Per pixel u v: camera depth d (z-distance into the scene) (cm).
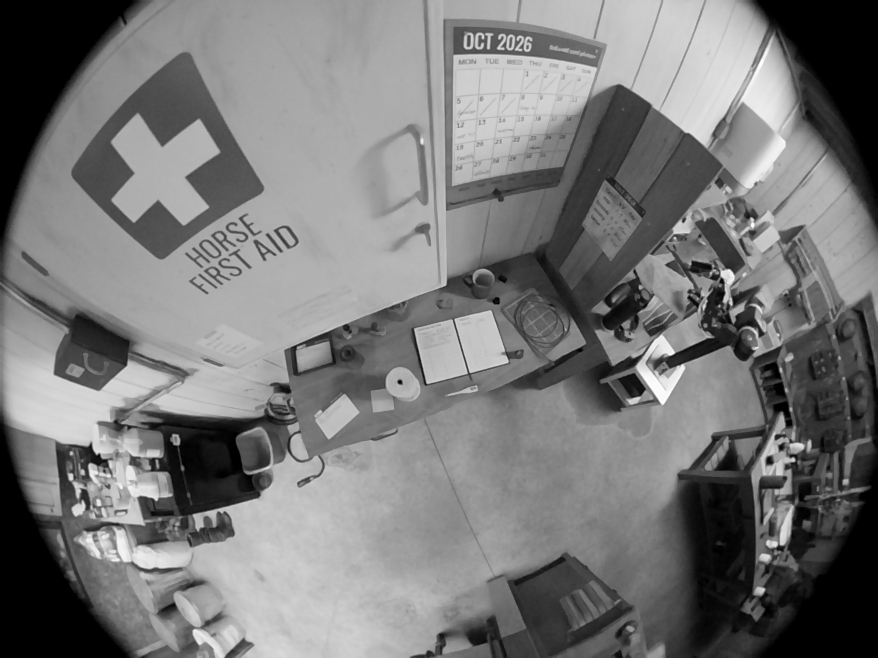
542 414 166.8
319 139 19.8
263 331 43.7
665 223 47.6
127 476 57.8
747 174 50.8
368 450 159.5
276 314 41.4
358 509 144.6
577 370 117.4
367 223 33.3
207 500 92.1
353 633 103.0
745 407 154.0
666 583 102.9
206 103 10.2
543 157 56.9
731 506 93.7
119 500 48.5
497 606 94.0
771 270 132.1
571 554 128.7
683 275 105.2
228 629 71.0
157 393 69.7
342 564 128.2
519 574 125.8
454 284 99.5
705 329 74.2
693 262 65.4
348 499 146.9
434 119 22.5
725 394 161.8
